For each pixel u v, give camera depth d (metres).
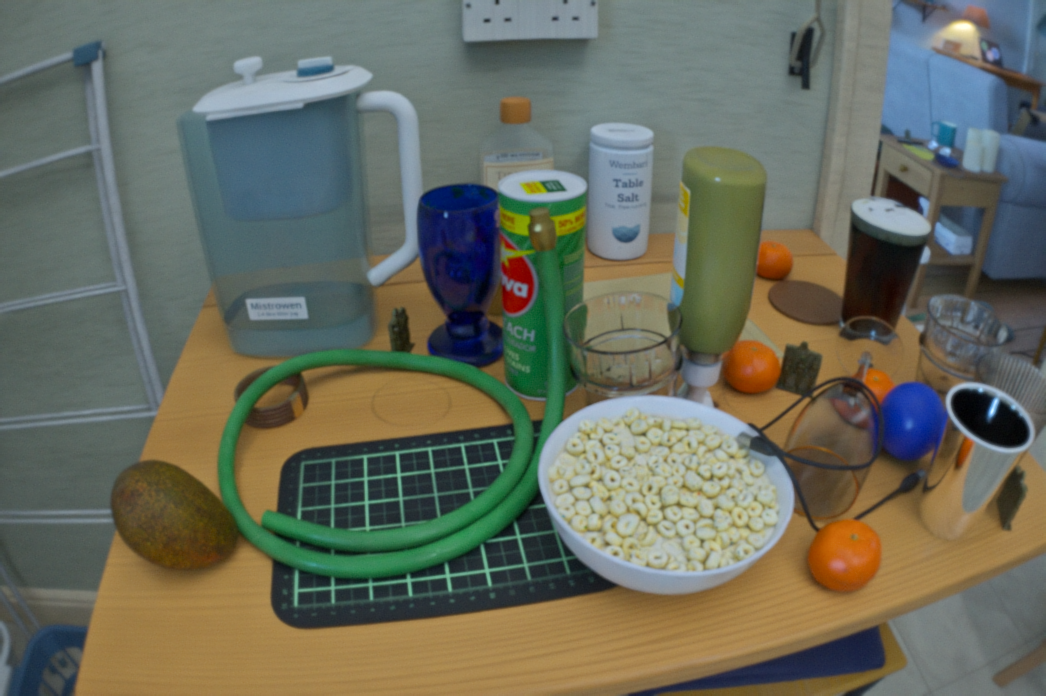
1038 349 1.609
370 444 0.536
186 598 0.403
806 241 0.863
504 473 0.489
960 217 2.546
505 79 0.732
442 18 0.679
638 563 0.369
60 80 0.608
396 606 0.408
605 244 0.792
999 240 2.178
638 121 0.784
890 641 0.674
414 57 0.699
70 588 1.081
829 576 0.395
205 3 0.610
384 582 0.424
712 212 0.447
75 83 0.617
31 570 1.040
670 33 0.725
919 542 0.434
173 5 0.601
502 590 0.420
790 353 0.574
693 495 0.423
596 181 0.759
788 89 0.782
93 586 1.084
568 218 0.499
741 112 0.793
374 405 0.582
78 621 1.120
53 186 0.680
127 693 0.333
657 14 0.709
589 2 0.662
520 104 0.696
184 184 0.726
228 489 0.468
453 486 0.498
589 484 0.425
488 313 0.701
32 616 0.975
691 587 0.366
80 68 0.609
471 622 0.403
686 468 0.445
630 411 0.481
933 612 1.180
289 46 0.663
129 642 0.366
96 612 0.381
